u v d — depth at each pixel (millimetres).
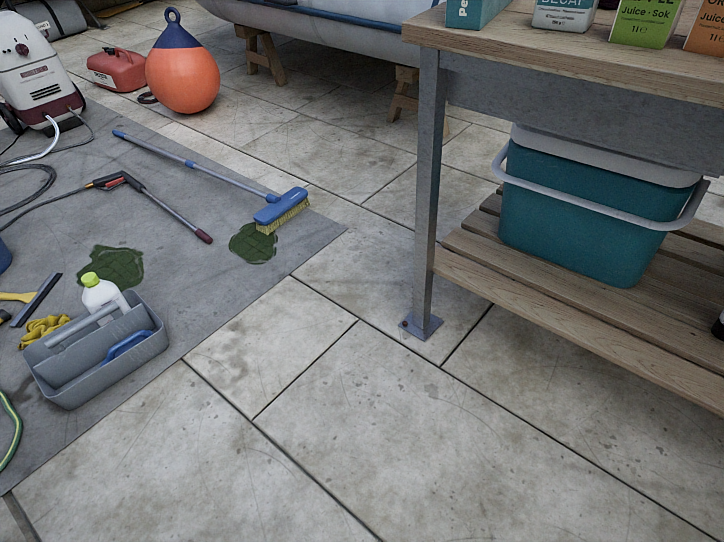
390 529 1020
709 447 1100
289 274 1628
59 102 2436
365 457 1137
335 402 1250
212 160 2201
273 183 2034
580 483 1061
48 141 2457
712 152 677
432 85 879
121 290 1609
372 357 1345
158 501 1099
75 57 3393
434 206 1092
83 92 2915
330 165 2105
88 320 1294
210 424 1231
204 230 1820
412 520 1030
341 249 1691
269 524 1045
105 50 2913
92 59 2857
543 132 1017
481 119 2313
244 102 2650
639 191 953
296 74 2890
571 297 1128
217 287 1589
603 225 1052
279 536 1026
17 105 2334
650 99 659
